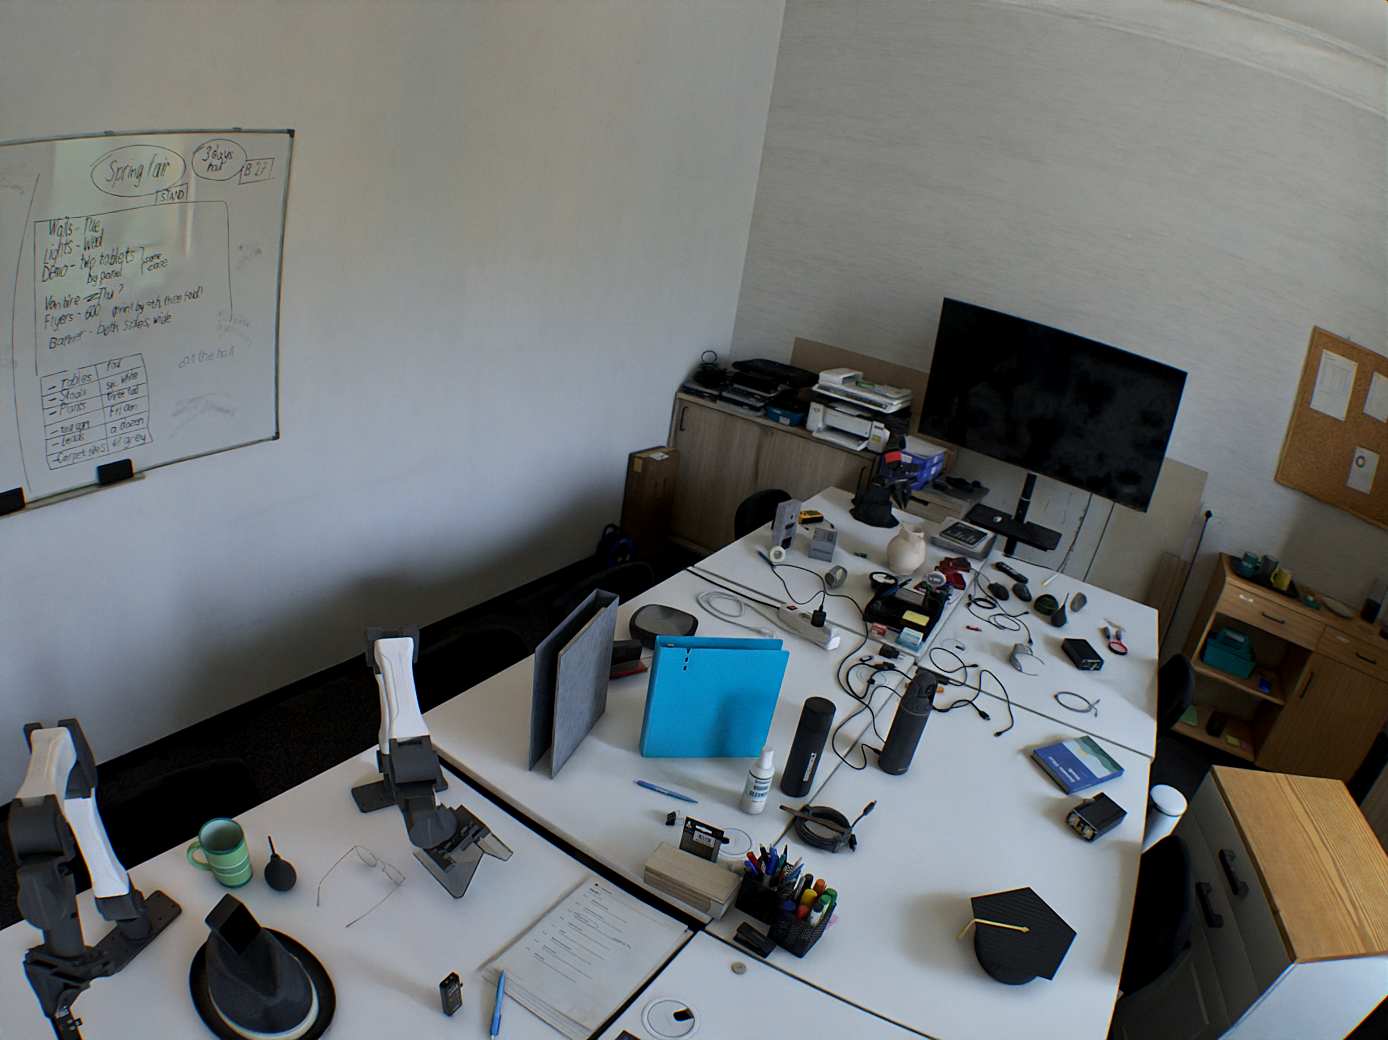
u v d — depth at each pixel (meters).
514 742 1.648
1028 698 2.098
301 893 1.161
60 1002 0.545
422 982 1.056
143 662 2.102
